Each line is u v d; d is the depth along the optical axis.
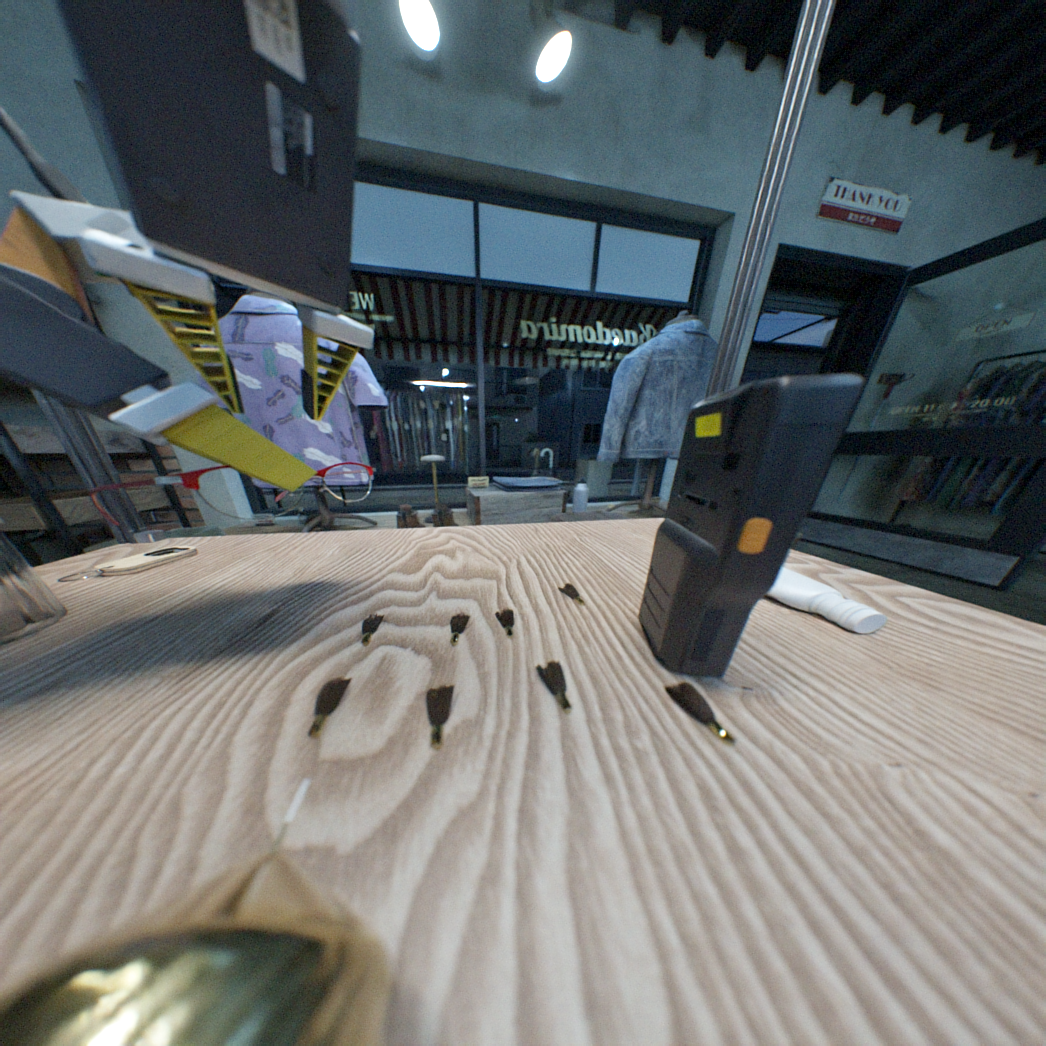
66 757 0.103
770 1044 0.053
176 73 0.069
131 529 0.339
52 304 0.092
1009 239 1.191
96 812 0.088
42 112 0.786
